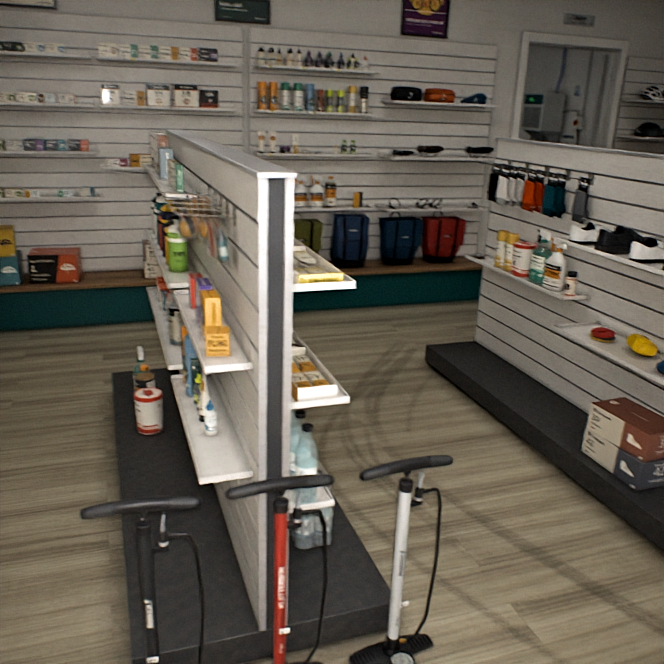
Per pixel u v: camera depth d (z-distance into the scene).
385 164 5.228
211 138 4.734
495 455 3.039
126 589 2.119
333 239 5.085
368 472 1.659
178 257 2.479
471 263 5.466
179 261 2.485
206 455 1.822
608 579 2.250
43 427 3.130
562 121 7.988
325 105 4.934
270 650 1.849
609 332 2.890
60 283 4.425
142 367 2.937
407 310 5.161
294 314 4.955
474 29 5.128
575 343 3.282
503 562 2.318
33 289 4.308
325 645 1.931
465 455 3.029
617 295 2.985
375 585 2.009
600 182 3.019
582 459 2.790
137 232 4.777
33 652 1.861
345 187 5.182
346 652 1.909
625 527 2.540
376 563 2.289
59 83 4.309
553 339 3.429
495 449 3.093
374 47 4.903
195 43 4.498
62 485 2.671
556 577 2.251
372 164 5.193
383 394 3.639
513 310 3.752
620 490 2.568
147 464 2.623
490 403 3.419
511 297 3.761
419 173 5.359
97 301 4.507
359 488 2.736
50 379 3.660
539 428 3.051
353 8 4.781
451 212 5.557
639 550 2.407
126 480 2.508
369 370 3.961
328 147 5.034
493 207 3.867
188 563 2.072
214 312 1.779
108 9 4.280
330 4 4.720
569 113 7.893
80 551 2.287
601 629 2.028
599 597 2.164
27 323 4.403
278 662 1.765
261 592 1.774
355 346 4.347
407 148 5.256
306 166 5.026
